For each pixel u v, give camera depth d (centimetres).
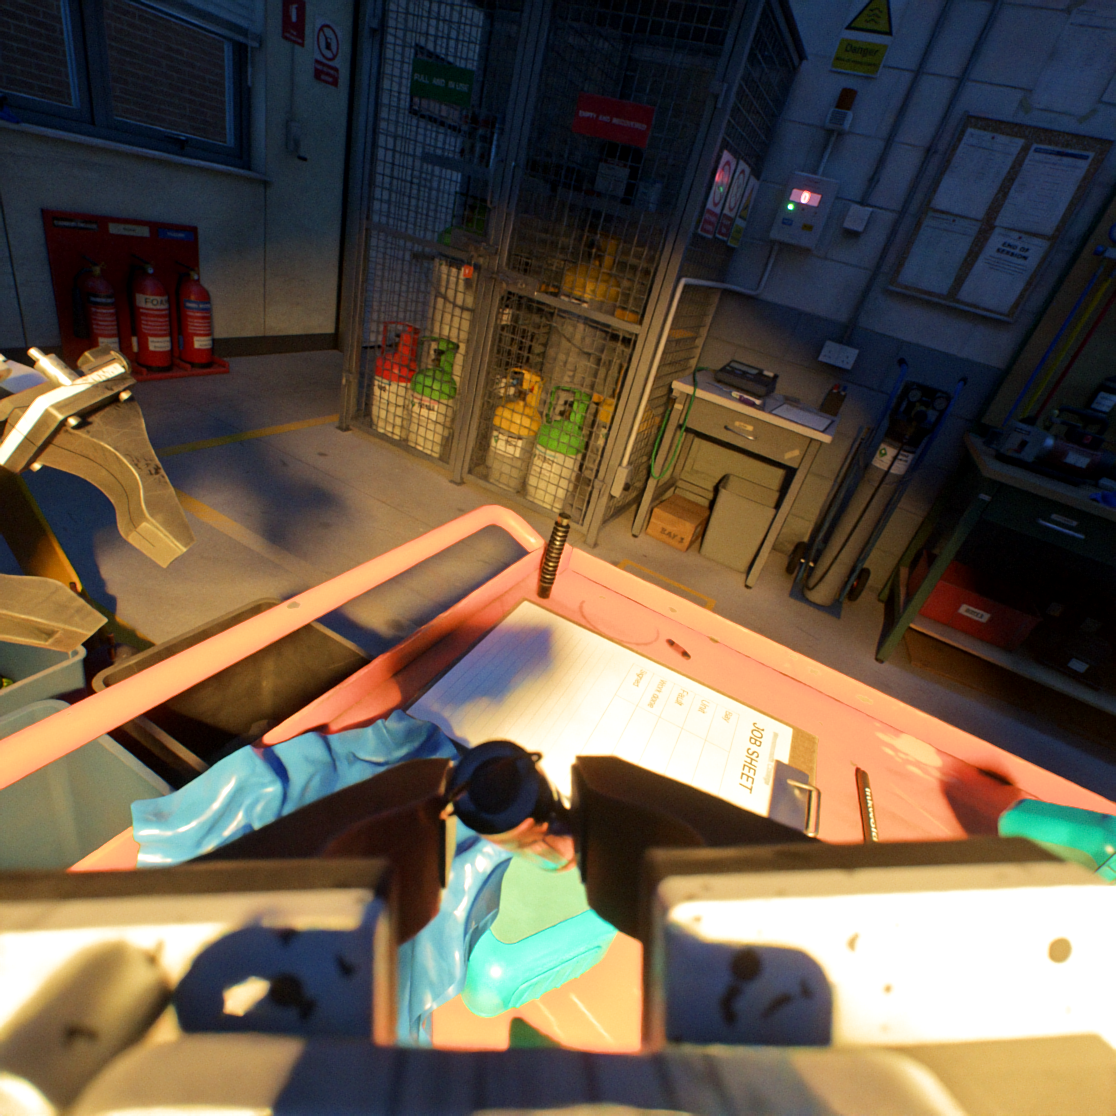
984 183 233.3
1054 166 223.0
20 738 33.5
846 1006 5.2
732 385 273.0
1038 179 226.1
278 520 229.9
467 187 323.8
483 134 291.3
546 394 307.0
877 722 63.1
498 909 28.5
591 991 34.4
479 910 29.3
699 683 60.9
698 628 69.4
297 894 5.2
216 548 205.6
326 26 341.0
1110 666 246.6
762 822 9.0
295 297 397.5
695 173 205.6
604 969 35.6
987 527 272.8
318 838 8.4
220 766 35.3
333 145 375.9
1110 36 207.5
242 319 371.2
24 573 157.6
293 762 40.1
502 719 50.0
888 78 237.3
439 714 48.8
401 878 9.6
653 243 291.7
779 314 282.2
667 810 9.5
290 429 304.1
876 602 296.4
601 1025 33.0
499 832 9.3
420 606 205.4
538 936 31.8
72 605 22.0
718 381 276.8
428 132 428.8
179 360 331.2
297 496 248.8
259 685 117.1
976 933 5.3
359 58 360.8
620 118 210.2
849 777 54.8
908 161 242.8
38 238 269.4
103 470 26.2
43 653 105.2
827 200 254.1
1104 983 5.5
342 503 252.8
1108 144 215.1
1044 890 5.4
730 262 277.9
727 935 5.1
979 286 244.3
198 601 181.2
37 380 25.1
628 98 280.6
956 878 5.6
